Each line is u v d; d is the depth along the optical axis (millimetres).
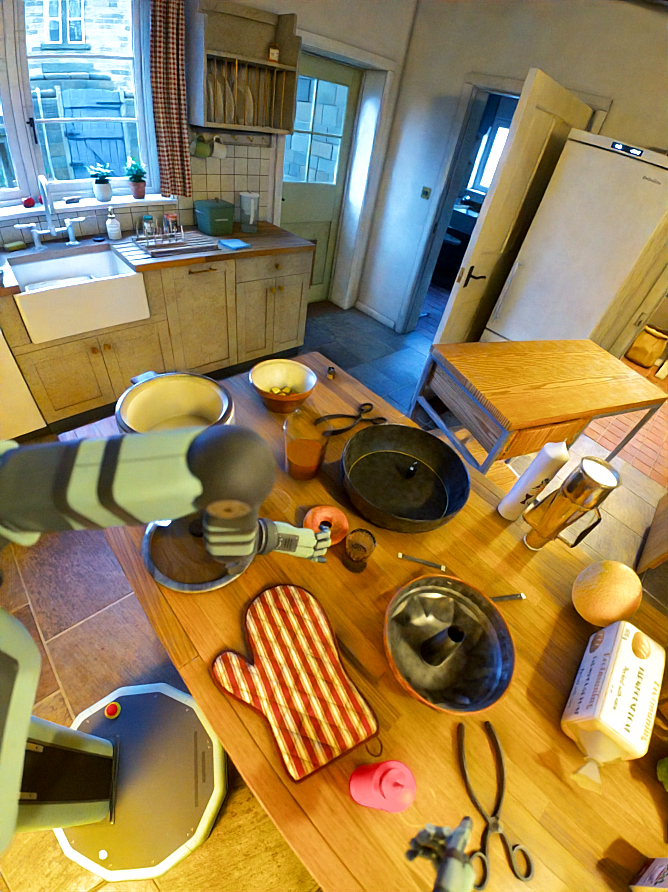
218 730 538
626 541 2185
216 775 960
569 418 1269
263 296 2422
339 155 2979
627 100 1736
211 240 2161
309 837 461
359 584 755
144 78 1751
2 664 304
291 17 1740
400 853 461
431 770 542
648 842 483
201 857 965
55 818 594
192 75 1686
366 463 1000
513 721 610
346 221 3373
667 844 479
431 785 528
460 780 537
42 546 1571
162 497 309
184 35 1568
